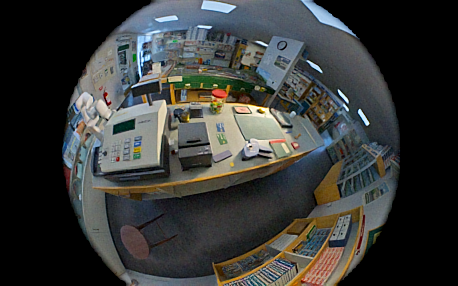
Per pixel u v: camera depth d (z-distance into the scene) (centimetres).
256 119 83.4
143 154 28.5
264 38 179.4
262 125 81.3
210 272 58.0
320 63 113.5
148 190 42.4
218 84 156.2
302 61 217.3
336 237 28.1
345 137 238.1
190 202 110.3
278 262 46.2
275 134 80.6
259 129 76.9
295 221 120.9
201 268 59.5
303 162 219.7
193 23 107.8
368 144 90.7
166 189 57.2
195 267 58.2
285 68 150.4
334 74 99.2
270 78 201.3
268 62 186.0
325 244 31.3
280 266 38.7
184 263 57.6
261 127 79.2
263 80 222.1
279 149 69.7
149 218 77.3
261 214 126.2
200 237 88.5
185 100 180.2
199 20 88.6
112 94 88.5
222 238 95.0
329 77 147.1
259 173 121.5
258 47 362.1
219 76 145.4
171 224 85.8
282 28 63.1
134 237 25.8
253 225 114.3
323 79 223.6
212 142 57.7
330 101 258.8
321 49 53.1
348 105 173.4
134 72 154.7
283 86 485.5
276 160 65.6
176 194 82.4
